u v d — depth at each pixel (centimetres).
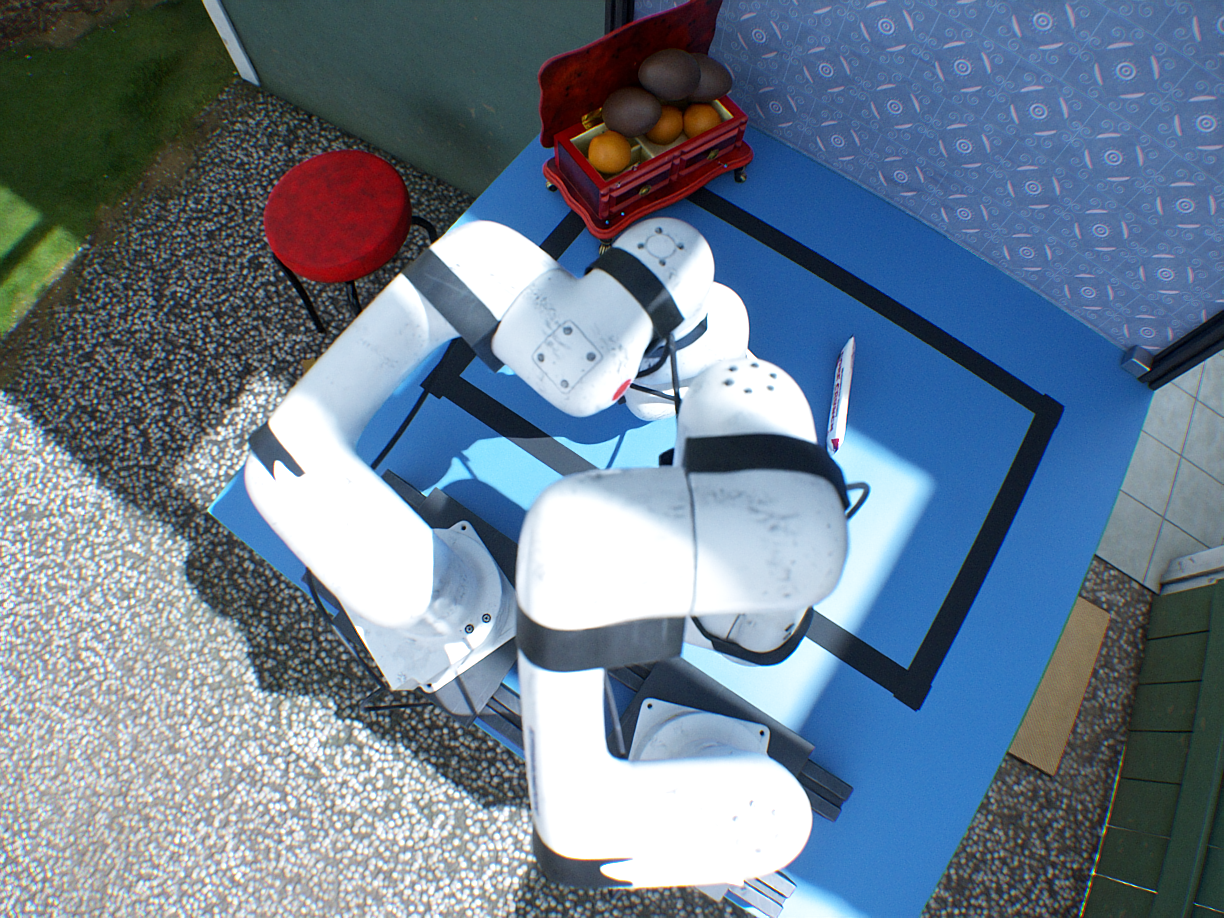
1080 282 85.5
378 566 45.6
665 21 77.3
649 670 71.4
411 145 187.9
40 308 180.6
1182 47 55.5
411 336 50.5
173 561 159.6
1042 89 68.5
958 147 81.4
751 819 41.1
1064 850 142.3
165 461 167.4
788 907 67.6
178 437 169.5
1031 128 73.1
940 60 73.4
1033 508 81.9
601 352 47.1
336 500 46.9
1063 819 144.6
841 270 91.7
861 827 70.3
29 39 216.9
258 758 146.2
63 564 158.2
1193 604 144.3
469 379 85.6
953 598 78.2
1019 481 82.9
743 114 86.5
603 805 40.5
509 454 82.7
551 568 35.1
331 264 132.4
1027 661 76.0
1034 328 89.9
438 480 81.5
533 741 38.6
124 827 139.7
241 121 202.2
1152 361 86.0
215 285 183.5
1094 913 132.2
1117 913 125.7
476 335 48.6
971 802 71.0
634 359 49.3
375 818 143.3
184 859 138.3
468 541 67.1
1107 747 149.8
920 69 75.9
